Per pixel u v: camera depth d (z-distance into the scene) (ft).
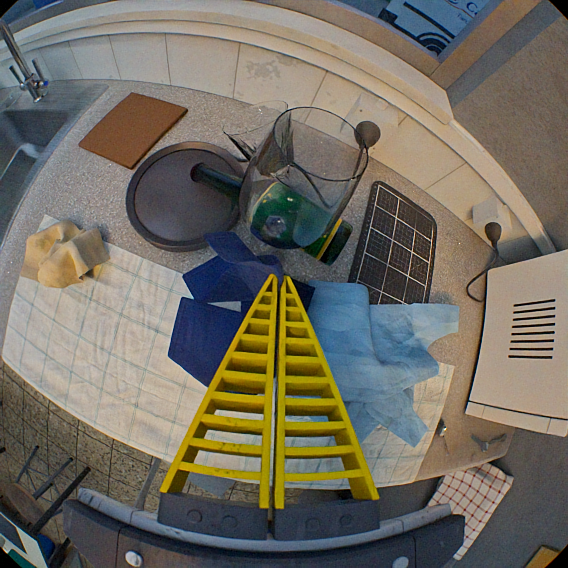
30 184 0.794
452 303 1.348
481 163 0.932
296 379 0.289
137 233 0.961
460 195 1.304
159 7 0.507
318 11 0.664
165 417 0.860
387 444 1.077
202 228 0.987
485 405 1.088
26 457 2.072
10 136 0.972
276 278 0.440
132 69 0.957
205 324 0.972
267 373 0.291
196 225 0.983
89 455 2.717
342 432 0.251
